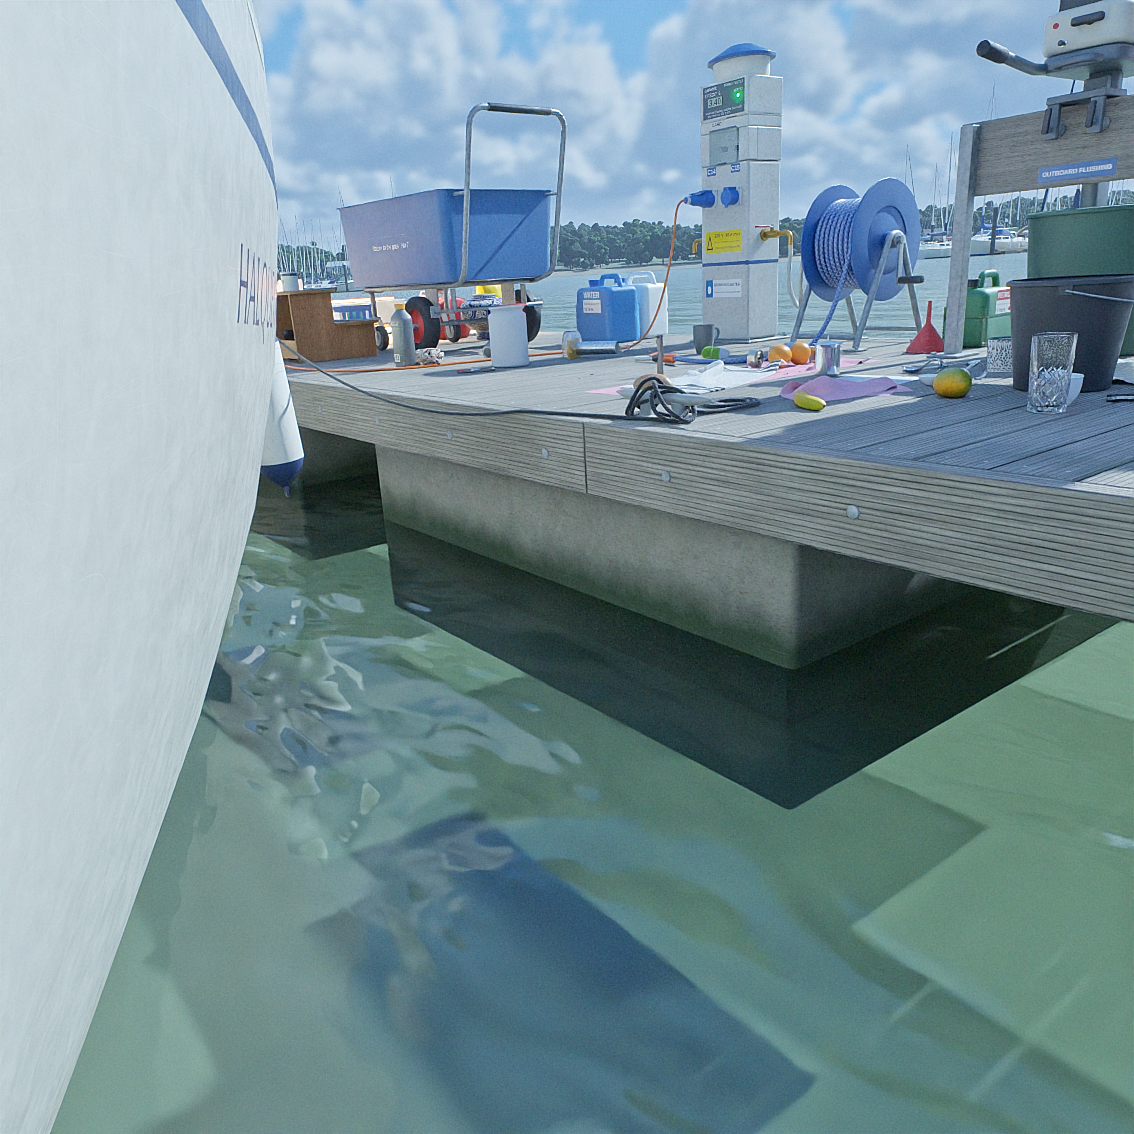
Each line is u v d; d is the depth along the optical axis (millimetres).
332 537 4132
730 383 2509
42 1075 553
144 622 555
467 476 2802
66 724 425
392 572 3410
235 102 686
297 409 3417
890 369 2633
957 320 2789
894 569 2059
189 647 752
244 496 1027
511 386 2799
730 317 3840
